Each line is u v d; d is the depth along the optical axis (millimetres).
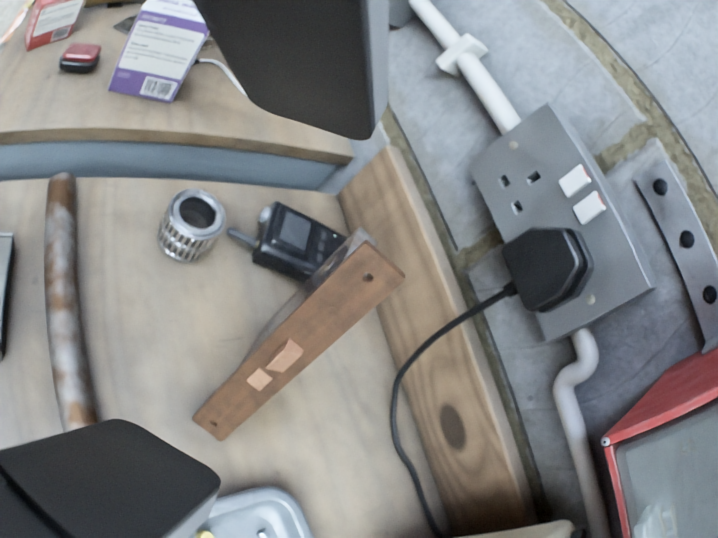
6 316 214
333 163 472
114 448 56
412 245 396
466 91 365
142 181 335
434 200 404
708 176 212
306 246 374
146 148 348
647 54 227
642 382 266
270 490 275
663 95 227
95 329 266
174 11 261
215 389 306
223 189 385
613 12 237
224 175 433
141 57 288
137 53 282
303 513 281
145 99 331
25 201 255
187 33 281
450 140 385
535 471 333
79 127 279
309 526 300
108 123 298
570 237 255
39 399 219
